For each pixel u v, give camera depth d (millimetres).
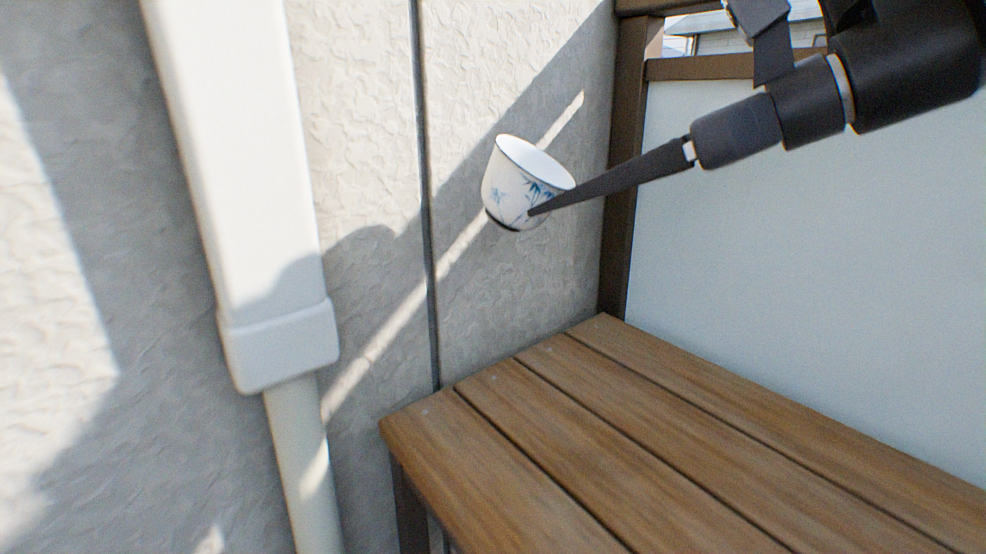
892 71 234
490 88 464
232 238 295
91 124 283
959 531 336
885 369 432
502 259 539
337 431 454
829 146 427
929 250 390
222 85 271
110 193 296
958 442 406
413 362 493
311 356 350
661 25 544
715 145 250
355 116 383
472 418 442
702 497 356
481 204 496
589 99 563
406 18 389
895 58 233
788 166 457
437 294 491
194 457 373
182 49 255
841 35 254
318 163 374
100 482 337
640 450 401
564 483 369
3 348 286
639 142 578
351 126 383
